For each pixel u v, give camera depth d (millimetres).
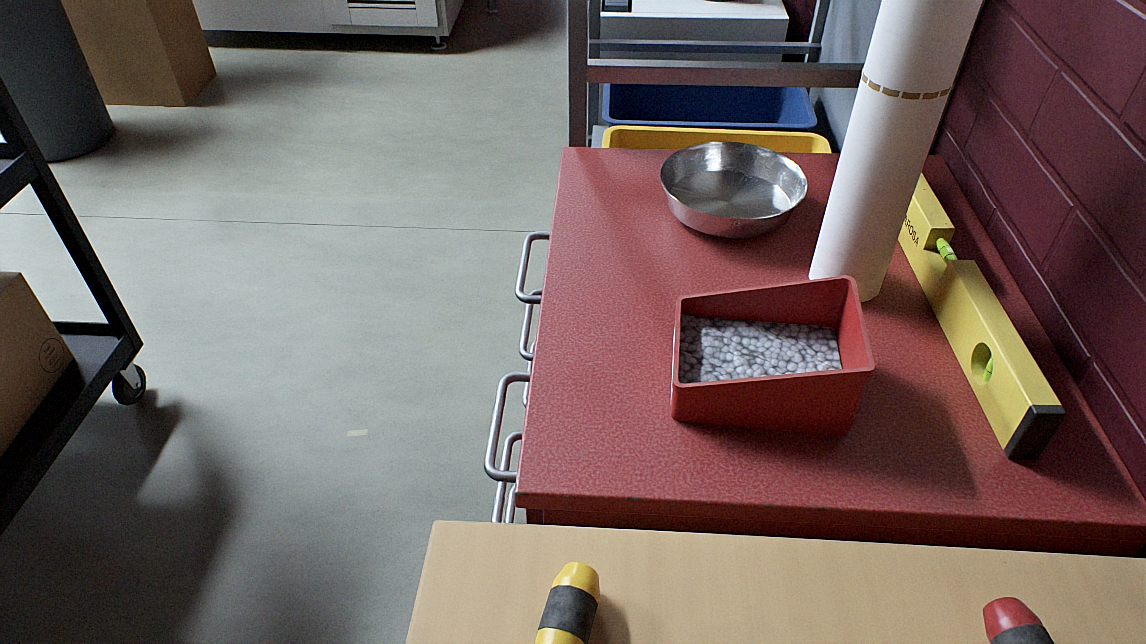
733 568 506
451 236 2327
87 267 1593
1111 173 598
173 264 2228
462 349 1960
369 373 1898
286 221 2389
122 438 1750
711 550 516
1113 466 567
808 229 791
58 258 2251
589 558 512
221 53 3330
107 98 2955
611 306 703
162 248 2286
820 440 586
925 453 576
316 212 2425
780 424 586
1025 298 711
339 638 1401
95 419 1793
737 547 518
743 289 635
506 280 2168
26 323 1558
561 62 3258
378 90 3065
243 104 2976
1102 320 601
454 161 2656
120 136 2788
